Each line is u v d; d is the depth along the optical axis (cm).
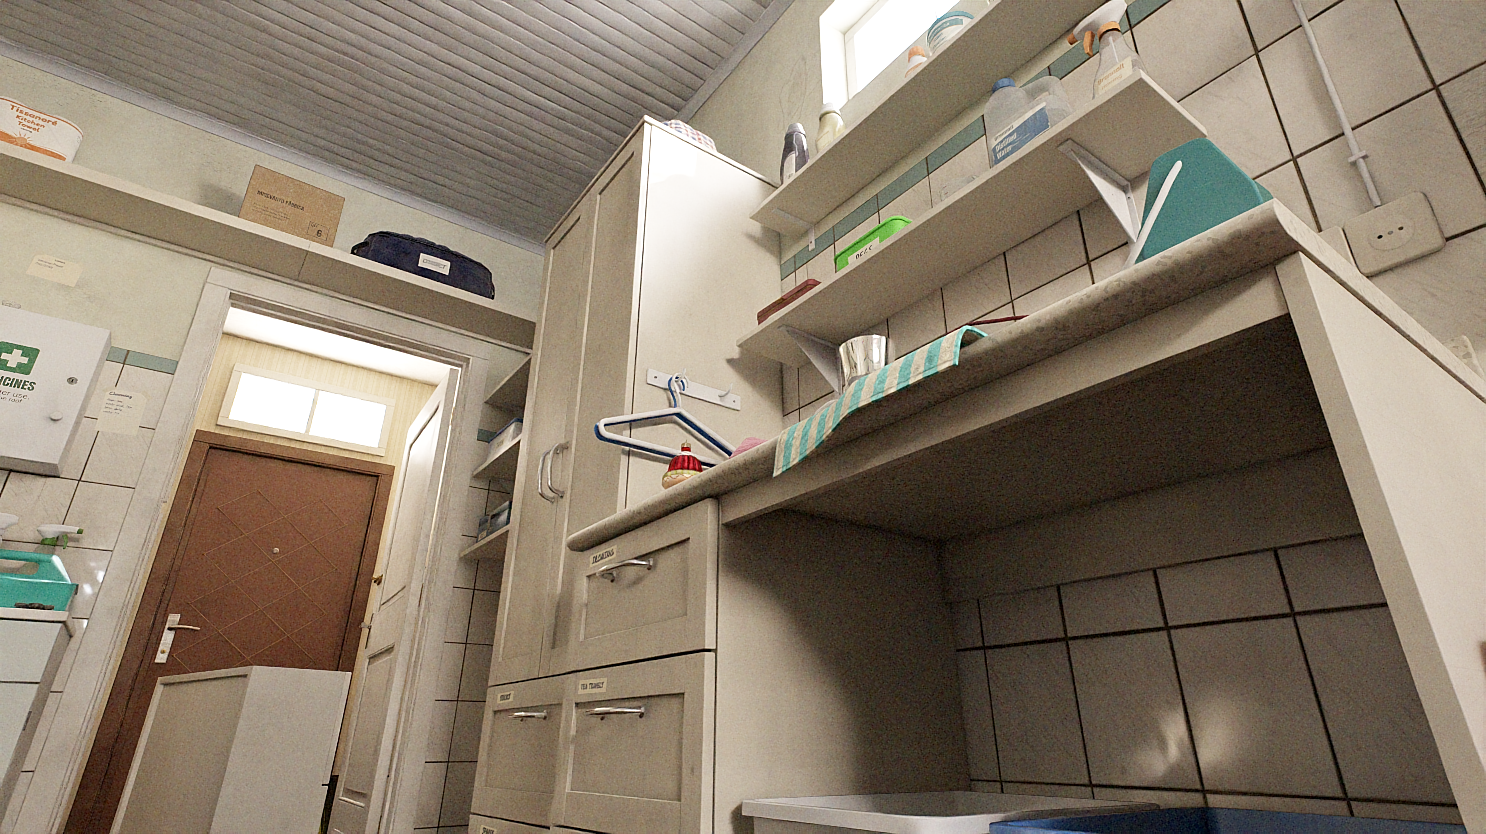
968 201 134.6
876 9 224.1
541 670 168.9
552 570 177.7
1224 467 103.2
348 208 322.7
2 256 249.7
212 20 258.0
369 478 477.1
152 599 392.8
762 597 113.4
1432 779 83.4
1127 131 119.5
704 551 111.0
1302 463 97.7
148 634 388.3
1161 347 65.0
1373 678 89.1
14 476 234.0
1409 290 95.3
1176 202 68.8
